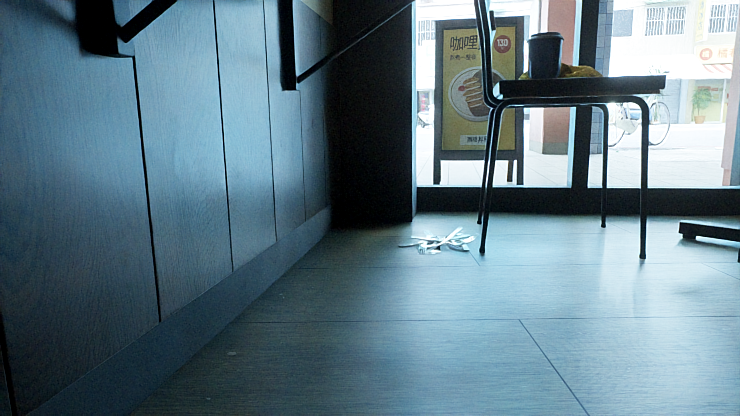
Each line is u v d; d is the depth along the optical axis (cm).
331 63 154.6
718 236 133.2
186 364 71.1
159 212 64.0
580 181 177.0
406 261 121.5
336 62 161.3
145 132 60.9
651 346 74.2
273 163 105.0
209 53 76.7
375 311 89.8
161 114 64.2
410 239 144.1
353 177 169.8
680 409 58.1
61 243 47.9
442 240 135.0
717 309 88.0
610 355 71.6
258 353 74.1
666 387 62.9
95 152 52.4
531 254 125.9
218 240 80.5
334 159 160.1
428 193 188.4
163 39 64.5
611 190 176.6
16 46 42.7
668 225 156.7
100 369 53.9
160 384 65.2
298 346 76.2
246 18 90.4
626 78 113.0
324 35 145.7
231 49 84.4
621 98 115.7
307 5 128.6
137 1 59.1
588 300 93.4
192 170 72.1
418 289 101.1
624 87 113.5
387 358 71.9
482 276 108.8
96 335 52.8
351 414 58.2
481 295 97.0
